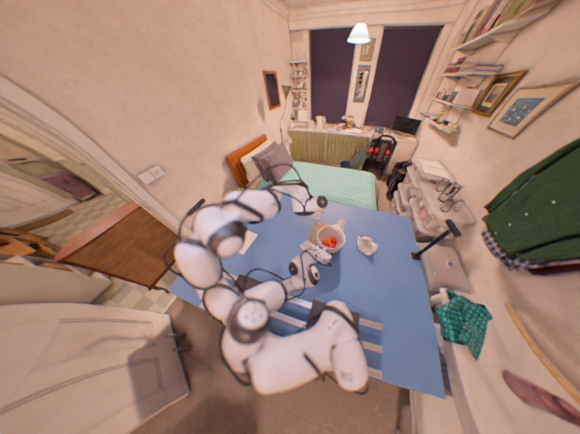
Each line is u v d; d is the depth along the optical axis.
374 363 0.611
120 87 0.725
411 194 1.824
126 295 1.414
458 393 0.538
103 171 0.767
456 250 1.231
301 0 1.677
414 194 1.769
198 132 1.277
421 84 2.173
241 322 0.280
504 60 1.000
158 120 0.953
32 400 0.507
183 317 1.301
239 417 0.852
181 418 0.837
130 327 0.897
